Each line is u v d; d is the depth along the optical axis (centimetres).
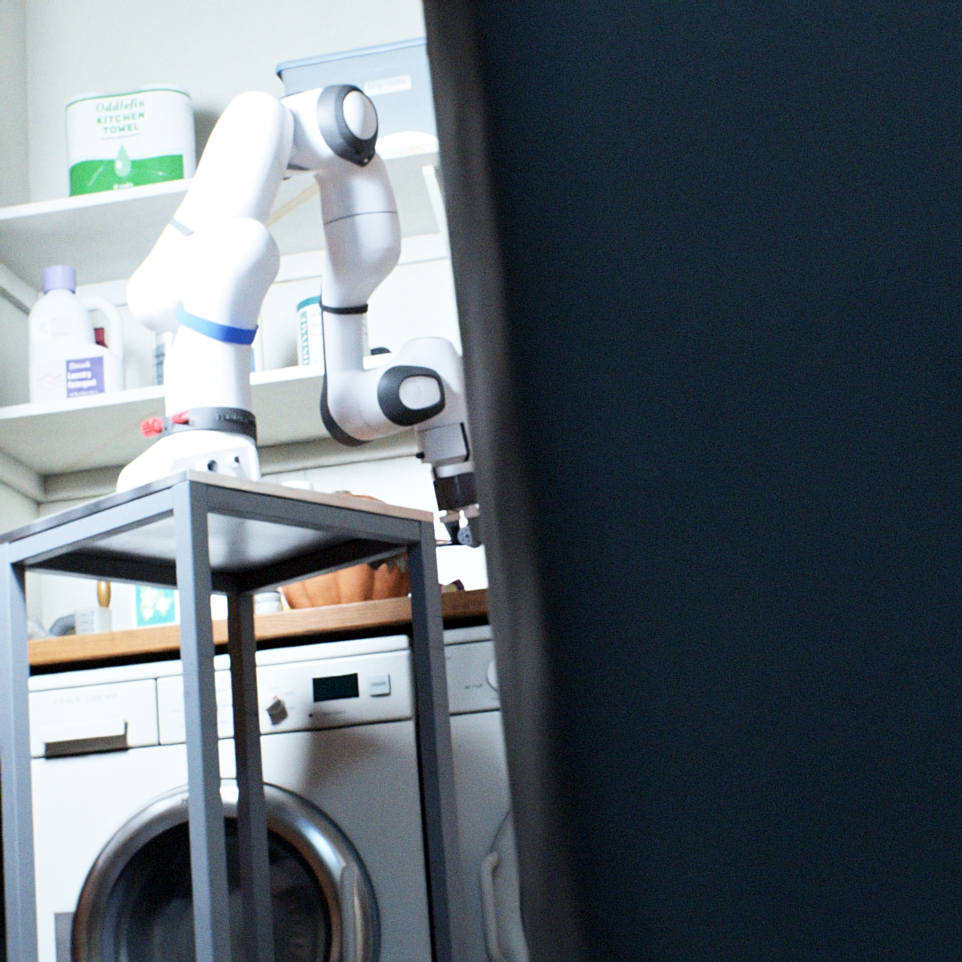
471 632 331.7
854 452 44.1
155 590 347.4
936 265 44.9
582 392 45.2
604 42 46.4
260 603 342.2
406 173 394.3
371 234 326.2
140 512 274.7
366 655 334.1
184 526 268.6
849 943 42.1
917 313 44.7
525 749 49.4
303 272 427.1
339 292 331.7
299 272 427.2
